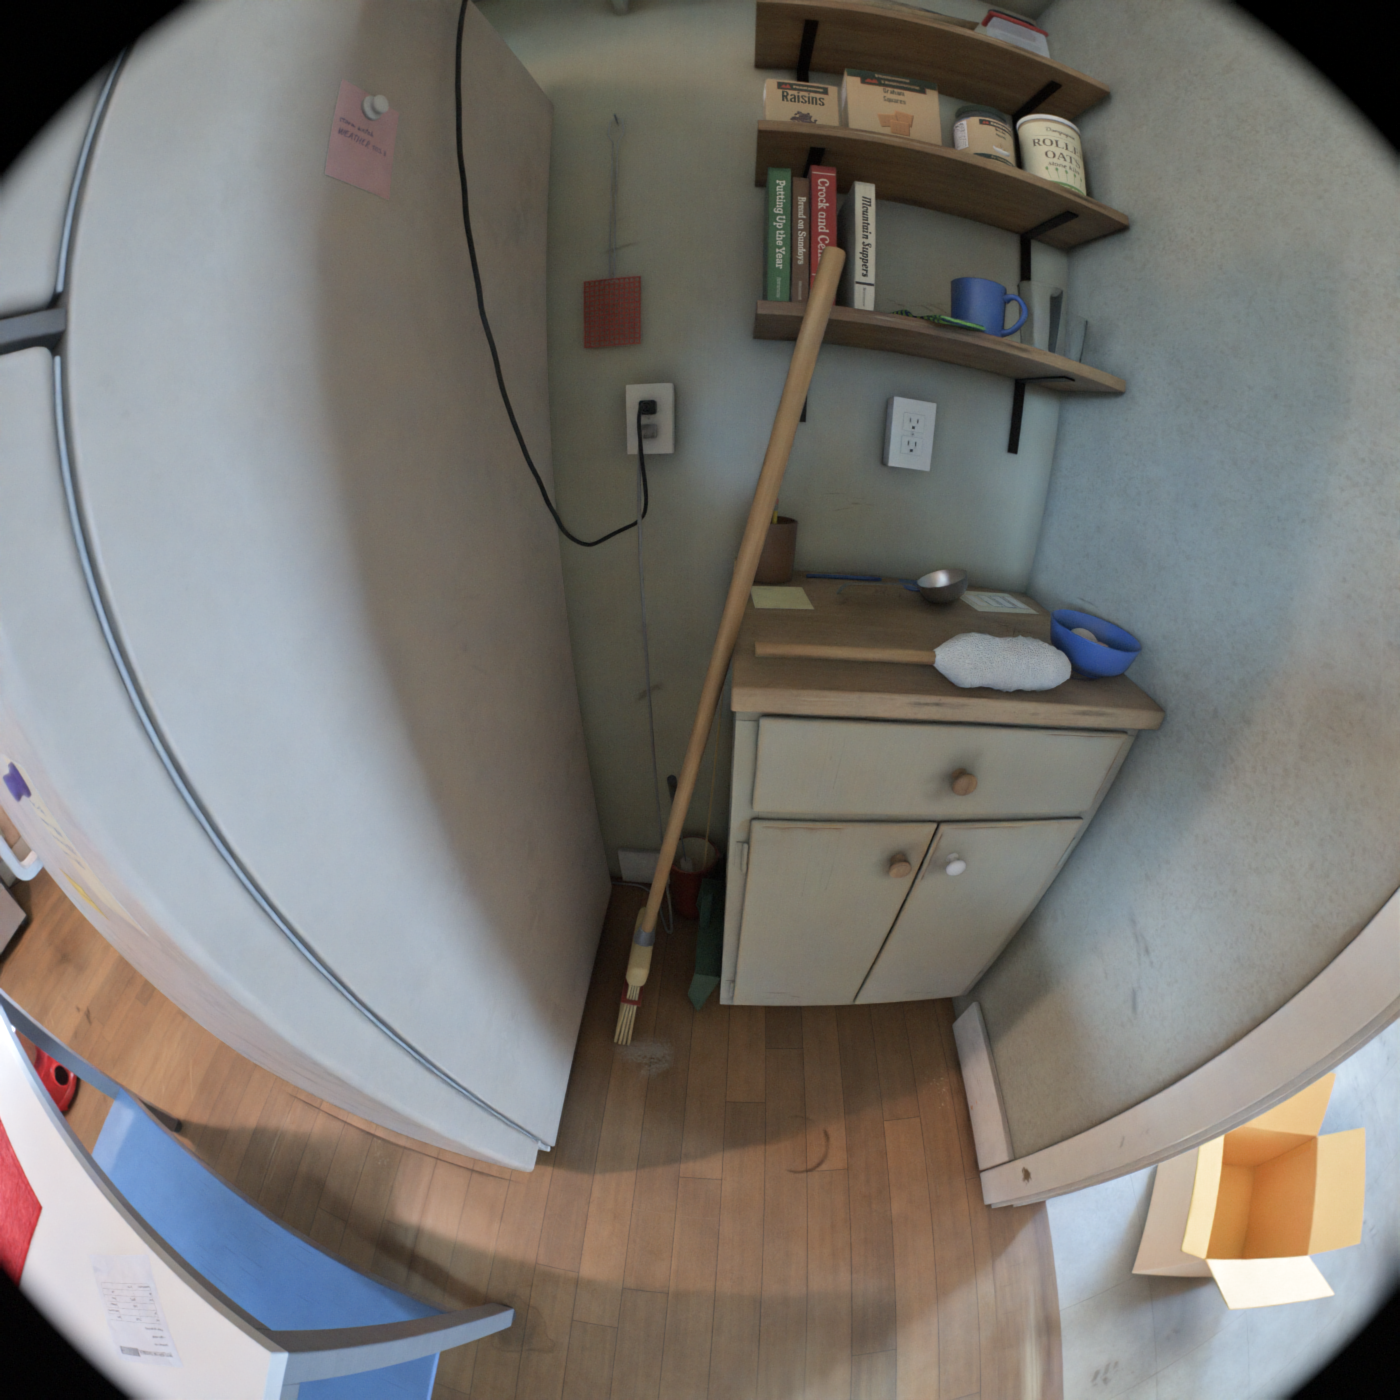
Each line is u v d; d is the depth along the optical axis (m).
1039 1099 0.587
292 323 0.189
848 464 0.757
